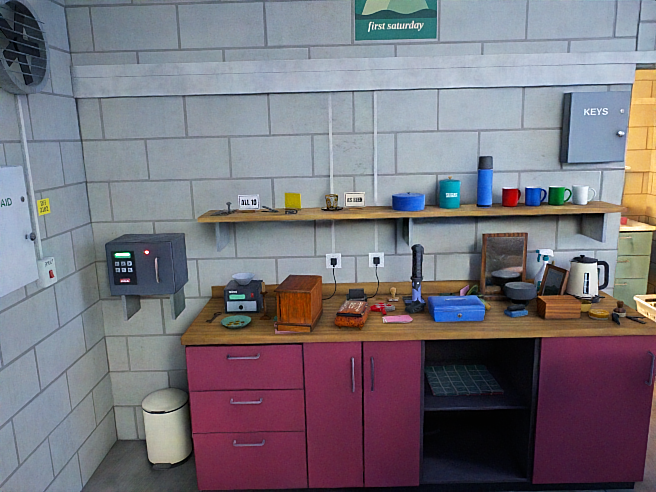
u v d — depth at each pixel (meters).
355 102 2.762
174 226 2.907
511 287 2.670
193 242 2.925
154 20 2.682
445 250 2.928
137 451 3.061
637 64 2.714
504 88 2.744
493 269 2.808
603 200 2.864
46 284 2.358
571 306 2.493
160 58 2.720
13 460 2.167
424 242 2.918
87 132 2.801
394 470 2.541
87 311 2.838
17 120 2.249
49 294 2.468
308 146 2.811
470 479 2.576
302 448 2.518
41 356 2.390
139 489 2.727
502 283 2.824
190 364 2.429
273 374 2.438
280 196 2.868
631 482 2.628
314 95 2.756
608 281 2.773
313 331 2.427
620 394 2.451
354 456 2.526
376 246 2.915
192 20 2.681
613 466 2.531
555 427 2.489
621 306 2.514
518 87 2.742
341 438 2.506
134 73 2.706
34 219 2.332
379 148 2.812
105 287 2.981
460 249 2.926
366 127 2.788
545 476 2.544
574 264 2.742
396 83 2.711
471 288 2.706
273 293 2.963
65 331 2.606
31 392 2.305
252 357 2.380
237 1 2.662
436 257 2.938
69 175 2.681
